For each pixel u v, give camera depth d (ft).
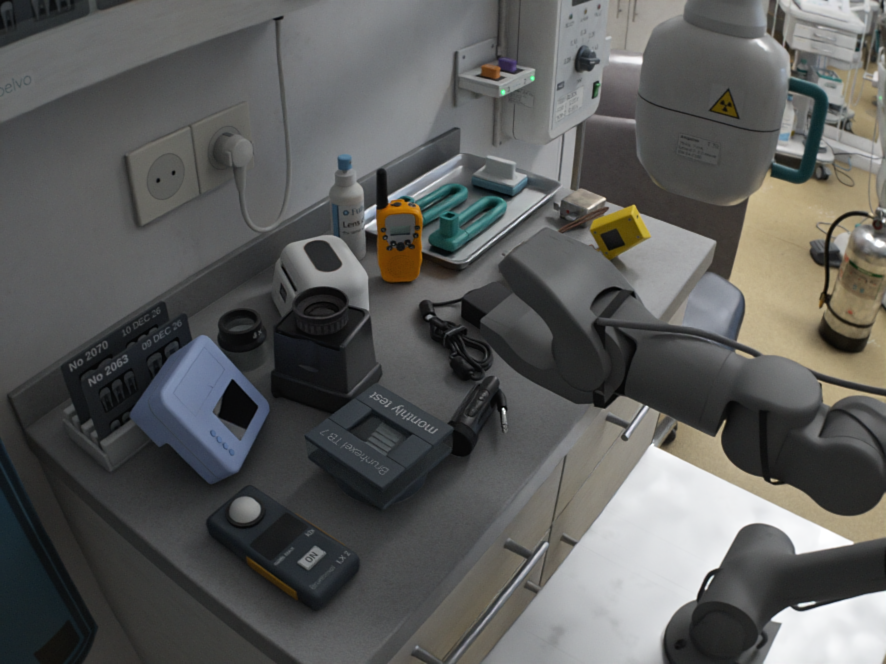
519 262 1.918
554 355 2.006
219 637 2.148
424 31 3.449
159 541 2.052
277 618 1.874
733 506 2.754
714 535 2.648
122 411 2.253
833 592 1.781
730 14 2.153
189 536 2.073
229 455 2.155
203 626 2.196
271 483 2.242
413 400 2.536
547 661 2.269
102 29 1.916
